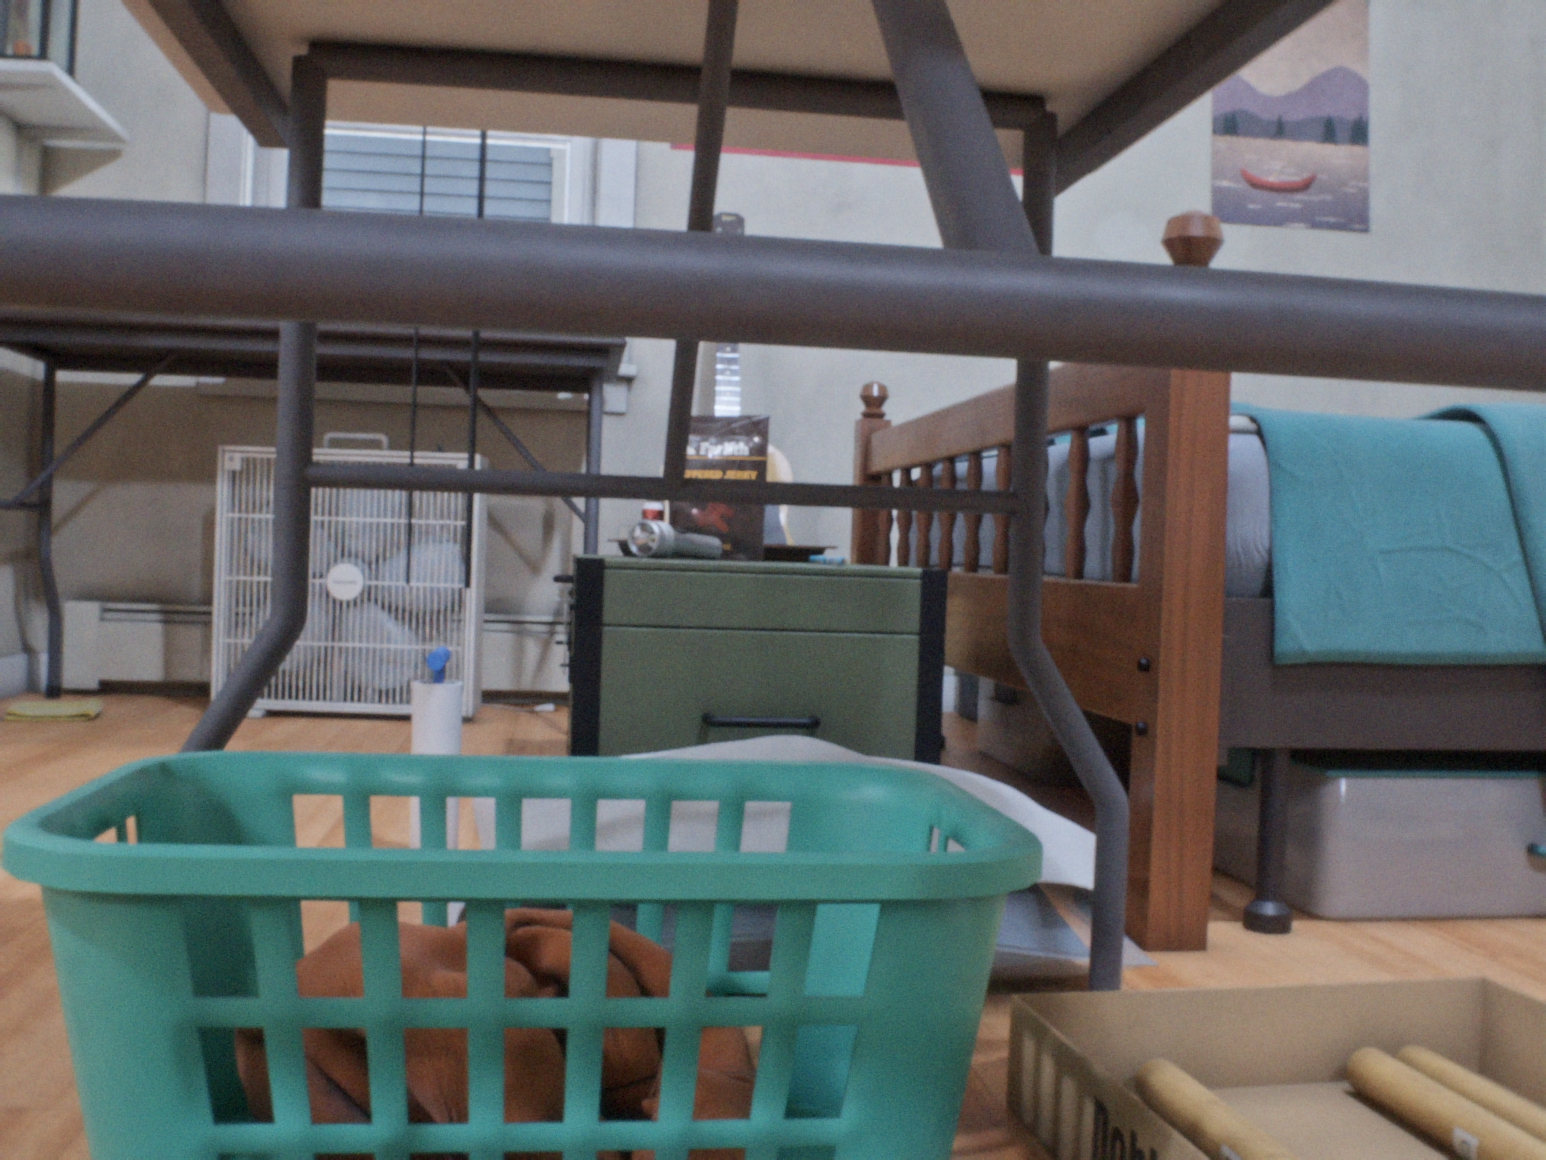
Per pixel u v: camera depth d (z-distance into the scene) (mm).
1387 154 3613
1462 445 1463
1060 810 2133
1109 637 1524
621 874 651
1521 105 3664
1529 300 257
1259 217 3562
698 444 1938
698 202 862
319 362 3023
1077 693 1613
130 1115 655
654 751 1648
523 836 1153
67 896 644
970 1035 729
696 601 1651
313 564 2939
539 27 960
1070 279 242
